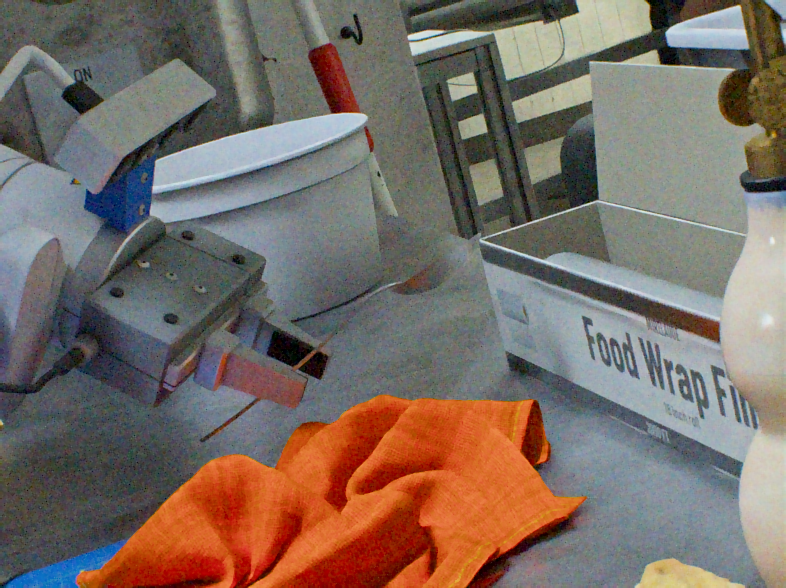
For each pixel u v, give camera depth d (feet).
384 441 2.273
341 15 5.960
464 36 9.136
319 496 2.150
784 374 1.519
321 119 3.859
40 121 4.097
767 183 1.521
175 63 2.500
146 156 2.366
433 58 8.895
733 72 1.543
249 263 2.580
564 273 2.455
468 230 10.170
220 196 3.413
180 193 3.430
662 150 2.592
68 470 2.900
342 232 3.538
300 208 3.462
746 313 1.541
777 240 1.530
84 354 2.360
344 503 2.281
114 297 2.395
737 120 1.550
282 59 5.916
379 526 2.007
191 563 2.144
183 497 2.164
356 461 2.311
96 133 2.270
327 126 3.854
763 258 1.539
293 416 2.878
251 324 2.525
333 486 2.255
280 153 3.935
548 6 14.104
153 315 2.386
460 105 13.894
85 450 2.993
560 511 2.100
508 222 16.781
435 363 2.970
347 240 3.552
